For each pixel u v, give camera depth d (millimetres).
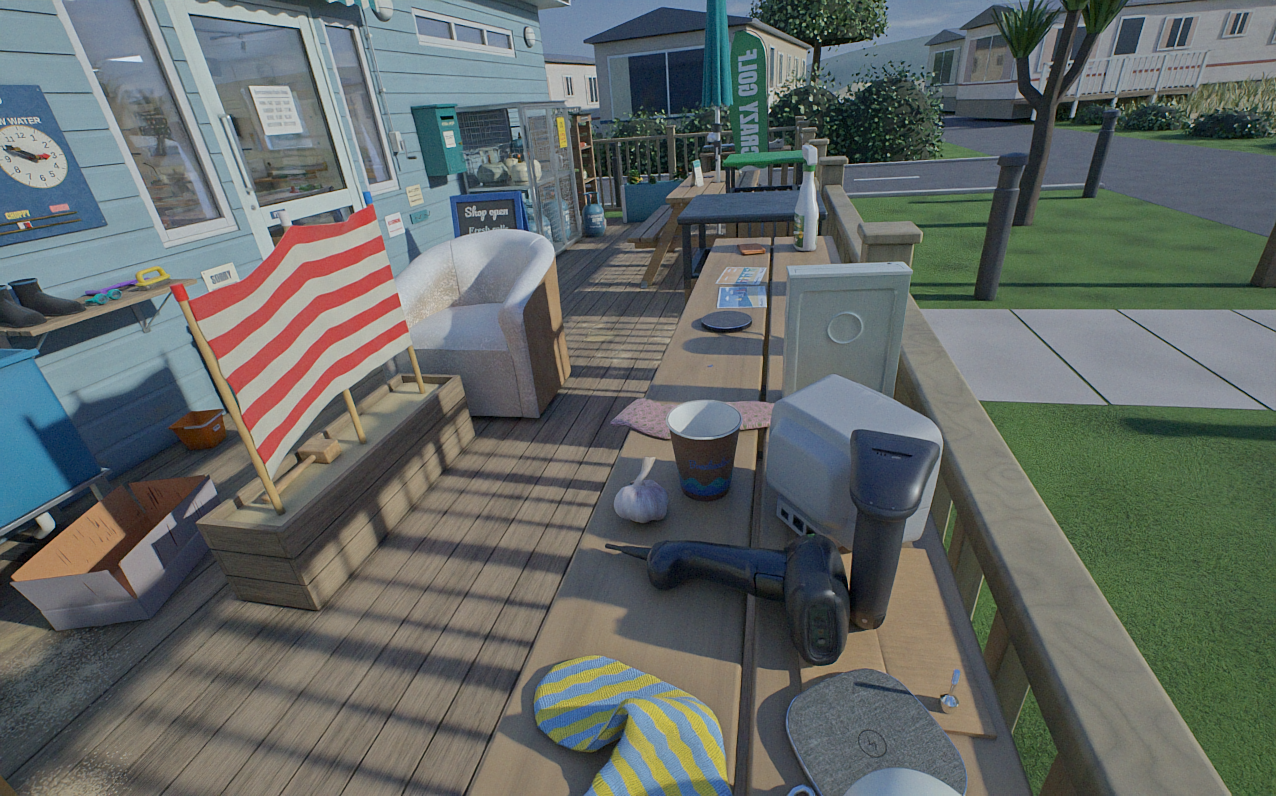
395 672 1575
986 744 377
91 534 1961
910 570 511
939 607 473
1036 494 554
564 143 5945
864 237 1143
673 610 496
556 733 398
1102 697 370
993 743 378
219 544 1734
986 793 352
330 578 1828
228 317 1575
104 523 2015
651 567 501
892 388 762
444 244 3081
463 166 5014
